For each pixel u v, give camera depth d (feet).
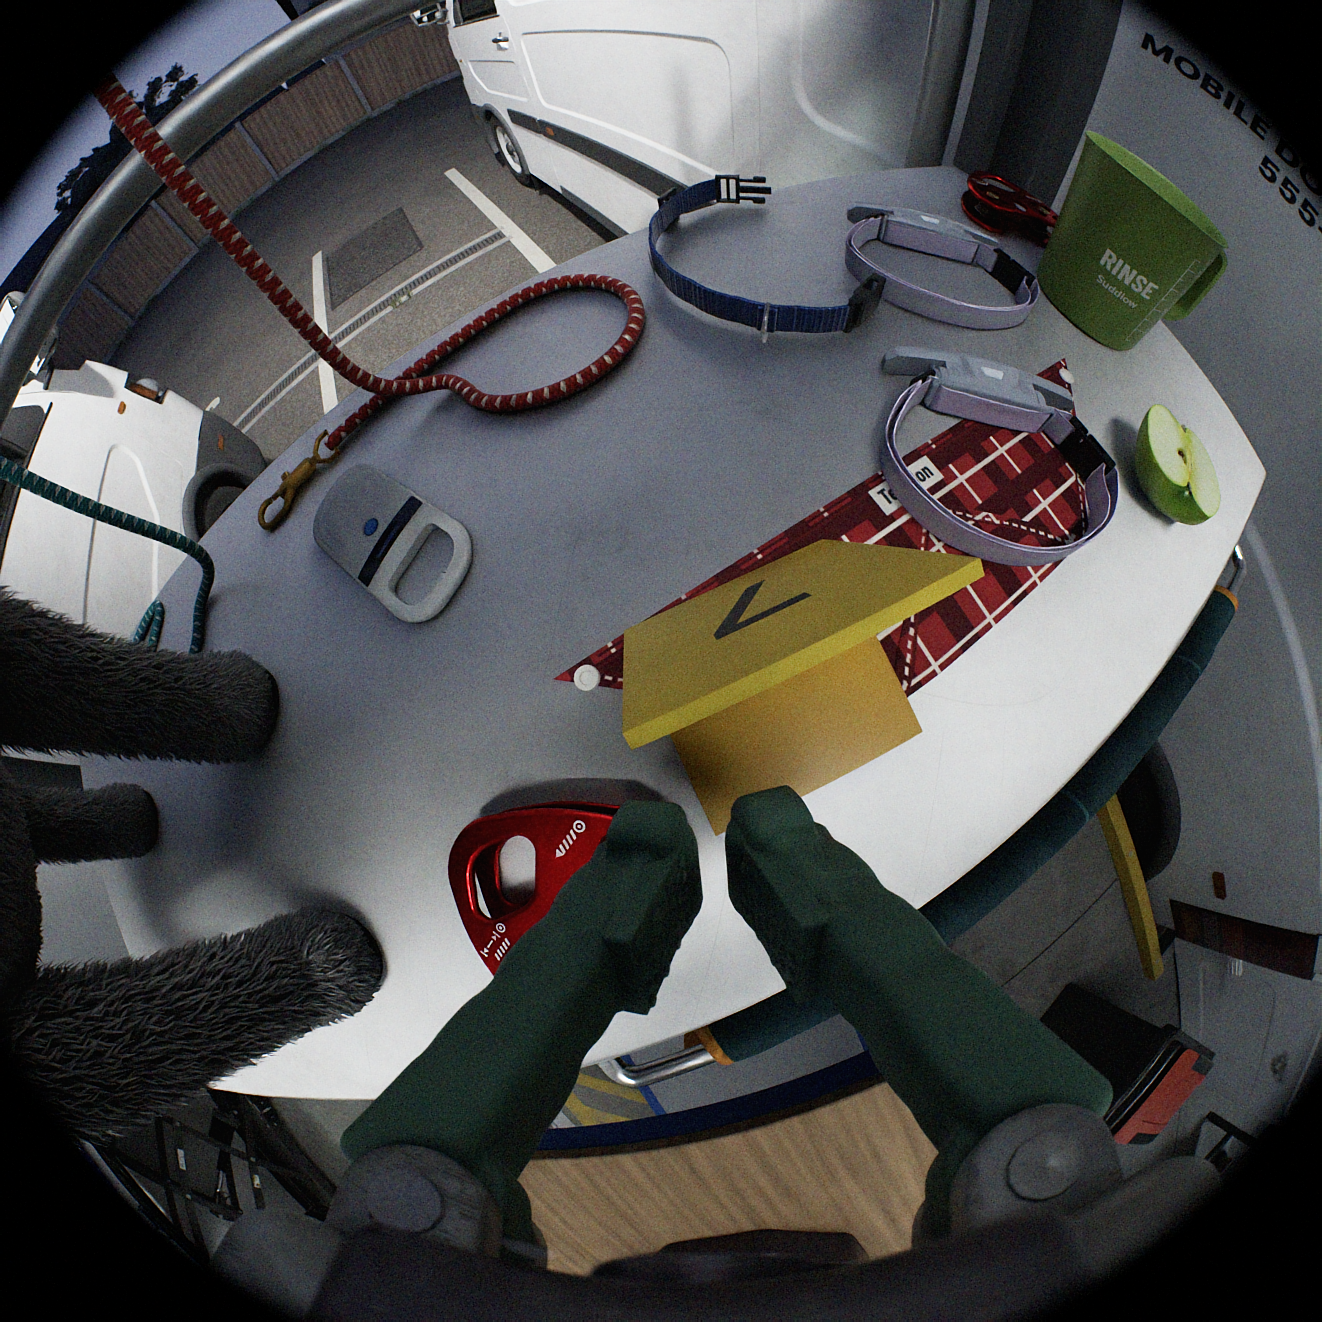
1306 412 0.482
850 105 1.568
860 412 0.765
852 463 0.746
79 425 1.953
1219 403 0.678
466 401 0.849
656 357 0.835
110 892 0.746
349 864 0.695
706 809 0.636
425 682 0.748
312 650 0.792
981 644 0.660
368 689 0.758
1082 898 2.561
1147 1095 0.829
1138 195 0.336
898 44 0.937
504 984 0.198
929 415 0.751
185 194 0.199
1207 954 1.633
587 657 0.724
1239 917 1.247
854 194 0.925
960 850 0.599
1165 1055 0.940
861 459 0.746
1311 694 0.794
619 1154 0.731
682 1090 1.980
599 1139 0.814
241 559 0.876
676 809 0.330
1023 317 0.752
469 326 0.882
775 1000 0.742
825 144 1.967
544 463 0.808
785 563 0.656
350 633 0.787
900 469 0.657
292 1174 1.919
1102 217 0.465
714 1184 0.676
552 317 0.895
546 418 0.831
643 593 0.737
